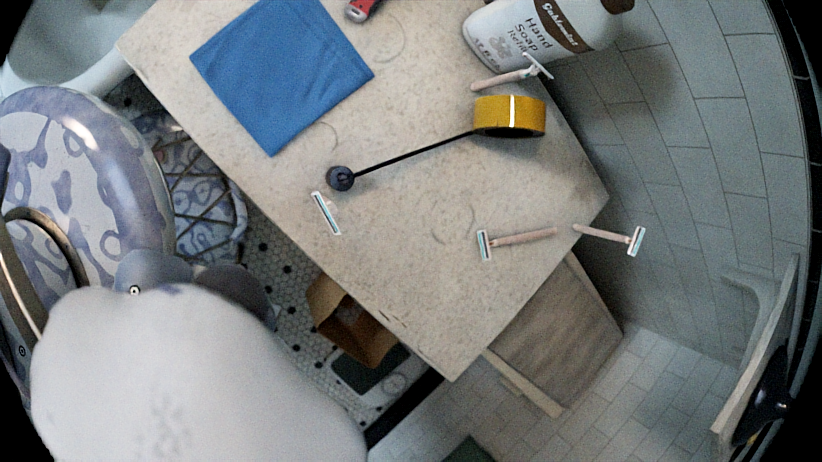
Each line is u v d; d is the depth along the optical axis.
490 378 1.263
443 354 0.556
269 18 0.406
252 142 0.427
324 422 0.067
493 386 1.226
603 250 0.863
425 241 0.520
